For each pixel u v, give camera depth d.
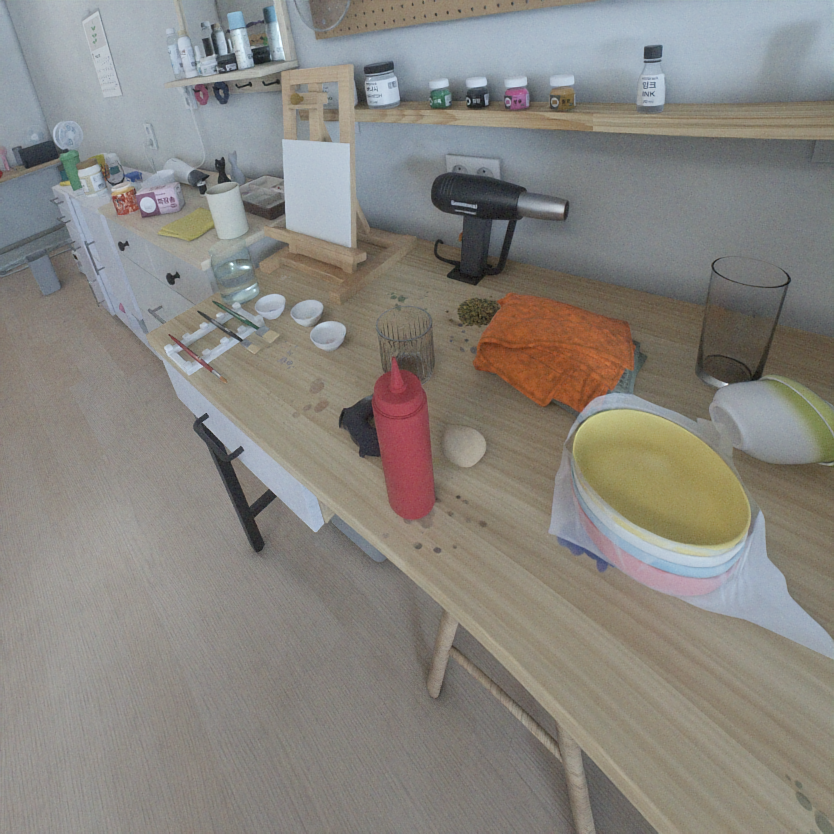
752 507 0.320
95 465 1.464
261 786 0.750
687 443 0.369
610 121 0.569
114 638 0.980
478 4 0.737
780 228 0.555
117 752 0.822
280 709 0.824
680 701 0.298
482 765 0.726
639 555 0.320
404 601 0.944
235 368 0.727
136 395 1.776
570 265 0.804
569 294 0.726
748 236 0.583
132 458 1.471
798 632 0.319
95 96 2.483
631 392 0.509
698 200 0.612
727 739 0.284
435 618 0.905
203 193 1.427
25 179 3.767
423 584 0.391
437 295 0.808
